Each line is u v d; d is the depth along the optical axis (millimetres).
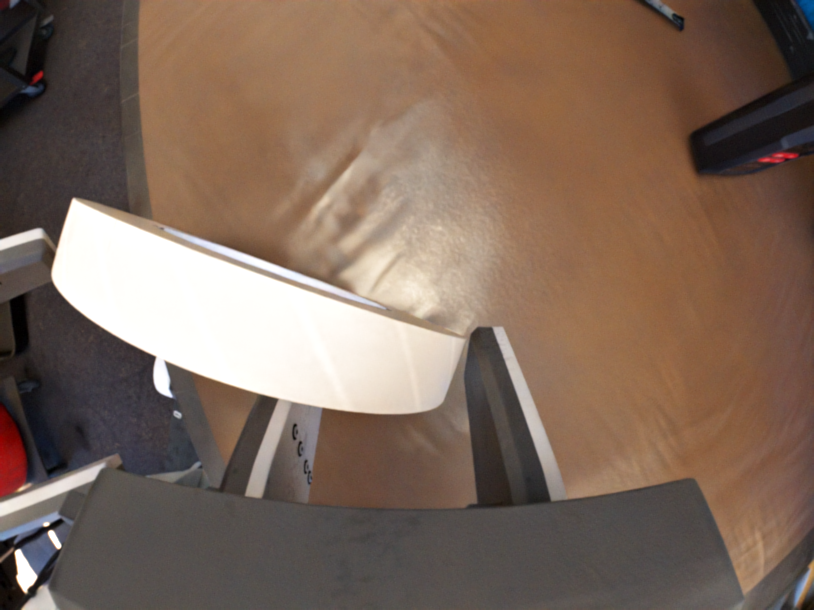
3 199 986
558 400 189
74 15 988
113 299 53
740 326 197
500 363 88
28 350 1004
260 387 58
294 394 61
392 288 183
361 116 182
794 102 103
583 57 189
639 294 191
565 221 188
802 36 167
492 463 72
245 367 57
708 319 195
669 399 194
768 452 202
